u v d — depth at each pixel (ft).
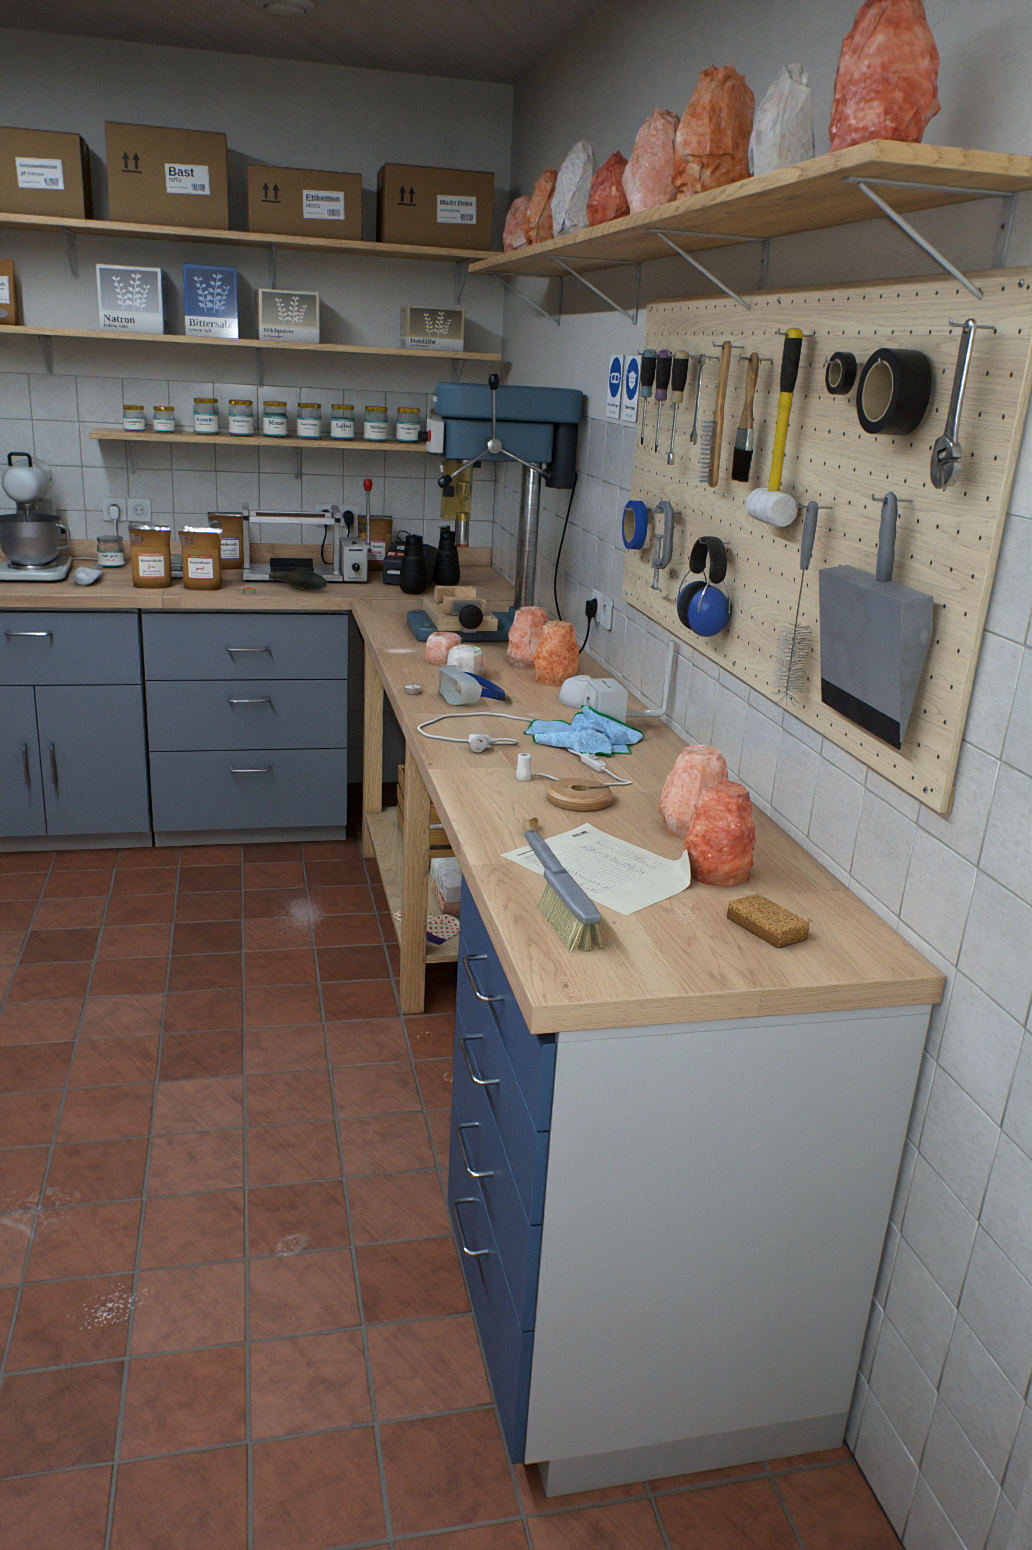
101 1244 7.467
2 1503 5.791
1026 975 4.805
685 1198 5.481
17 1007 10.004
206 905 11.988
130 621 12.162
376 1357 6.755
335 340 13.579
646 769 7.803
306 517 12.999
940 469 4.992
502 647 10.805
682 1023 5.122
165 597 12.092
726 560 7.316
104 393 13.236
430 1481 6.038
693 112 6.456
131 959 10.872
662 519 8.630
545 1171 5.249
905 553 5.485
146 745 12.830
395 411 14.003
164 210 11.943
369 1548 5.680
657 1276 5.615
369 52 11.989
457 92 12.966
